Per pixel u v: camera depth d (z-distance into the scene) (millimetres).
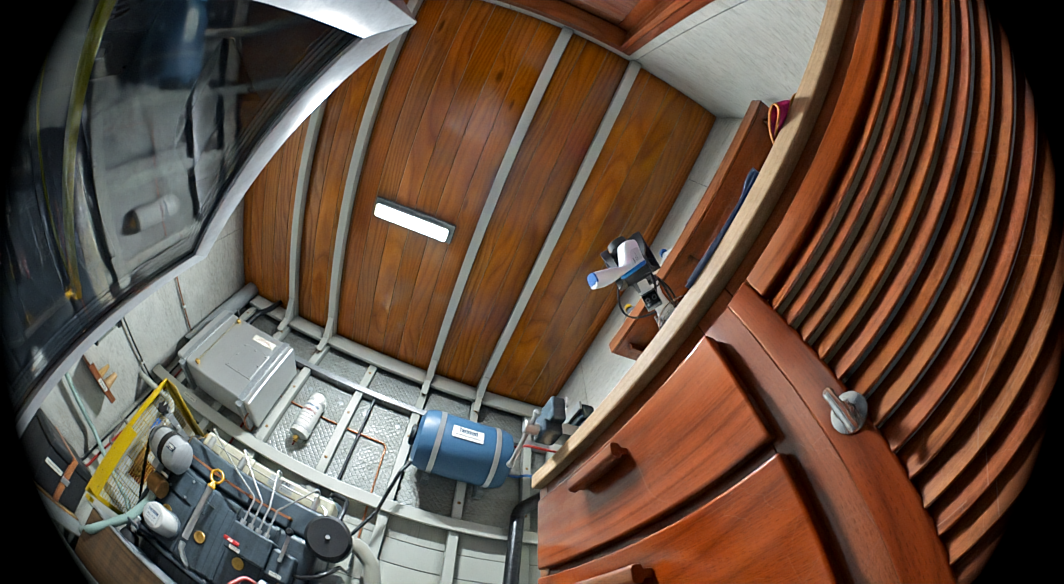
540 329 1805
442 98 1257
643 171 1414
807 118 240
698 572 176
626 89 1198
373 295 1703
